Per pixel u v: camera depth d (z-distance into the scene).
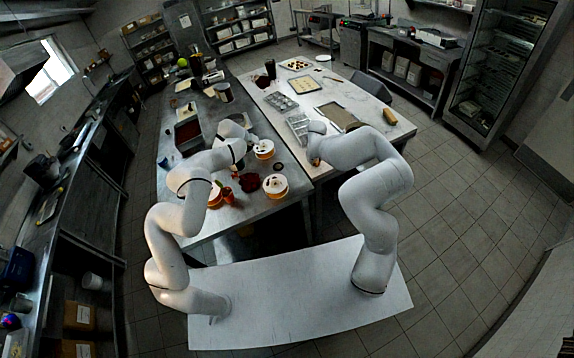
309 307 0.743
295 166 1.016
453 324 1.004
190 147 1.266
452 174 1.769
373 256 0.447
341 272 0.809
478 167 1.739
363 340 1.123
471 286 1.119
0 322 0.566
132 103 4.078
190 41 3.943
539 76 1.136
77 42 2.620
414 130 1.047
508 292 0.974
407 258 1.410
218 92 1.584
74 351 0.876
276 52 4.708
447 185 1.709
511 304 0.904
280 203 0.899
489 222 1.367
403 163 0.382
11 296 0.728
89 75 2.898
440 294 1.168
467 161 1.819
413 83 2.507
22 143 1.307
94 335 1.141
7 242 0.922
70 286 1.405
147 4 3.372
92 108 2.771
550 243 1.027
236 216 0.896
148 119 3.748
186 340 1.282
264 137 1.196
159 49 4.026
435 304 1.136
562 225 1.057
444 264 1.294
